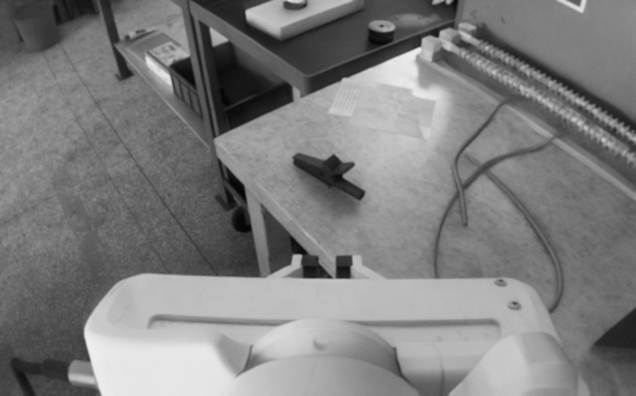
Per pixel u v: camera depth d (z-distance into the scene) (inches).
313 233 17.45
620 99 21.45
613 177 18.98
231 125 58.79
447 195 18.72
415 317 7.27
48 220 61.38
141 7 109.81
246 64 69.15
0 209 62.85
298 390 4.58
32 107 81.05
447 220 17.82
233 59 71.04
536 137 21.31
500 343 4.91
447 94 23.59
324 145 20.82
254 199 23.08
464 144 20.62
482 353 6.24
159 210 62.63
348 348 6.18
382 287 8.22
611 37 20.15
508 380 4.41
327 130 21.53
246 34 34.76
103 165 69.03
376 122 21.87
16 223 60.96
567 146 20.43
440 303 7.65
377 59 31.17
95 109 79.34
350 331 6.12
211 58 41.46
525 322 6.95
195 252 57.84
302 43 33.60
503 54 23.97
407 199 18.58
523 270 16.17
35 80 88.06
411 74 24.85
